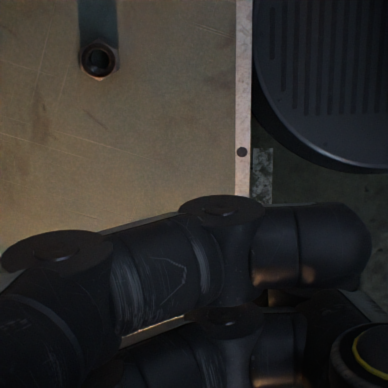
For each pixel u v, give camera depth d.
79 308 0.106
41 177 0.529
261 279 0.135
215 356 0.140
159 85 0.496
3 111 0.508
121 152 0.518
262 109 1.136
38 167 0.526
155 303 0.122
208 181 0.525
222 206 0.140
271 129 1.173
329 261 0.133
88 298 0.110
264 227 0.134
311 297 0.153
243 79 0.491
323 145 1.120
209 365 0.138
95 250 0.119
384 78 1.070
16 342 0.091
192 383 0.136
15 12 0.478
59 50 0.488
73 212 0.541
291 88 1.083
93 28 0.481
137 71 0.492
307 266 0.133
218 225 0.130
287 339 0.144
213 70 0.489
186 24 0.477
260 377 0.145
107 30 0.481
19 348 0.090
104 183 0.529
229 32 0.478
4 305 0.097
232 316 0.149
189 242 0.128
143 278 0.120
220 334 0.143
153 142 0.514
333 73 1.069
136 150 0.517
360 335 0.130
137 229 0.128
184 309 0.129
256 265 0.134
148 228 0.128
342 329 0.138
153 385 0.131
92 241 0.123
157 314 0.124
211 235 0.130
